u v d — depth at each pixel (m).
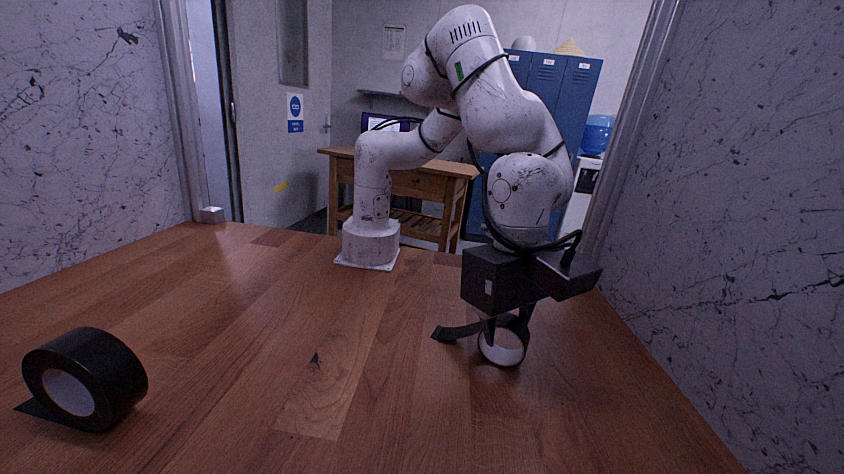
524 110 0.396
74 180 0.569
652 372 0.491
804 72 0.357
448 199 2.027
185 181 0.794
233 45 1.663
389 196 0.690
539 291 0.432
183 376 0.390
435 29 0.438
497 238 0.397
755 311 0.373
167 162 0.752
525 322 0.475
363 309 0.559
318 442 0.334
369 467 0.316
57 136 0.535
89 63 0.566
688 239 0.487
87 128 0.577
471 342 0.509
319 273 0.657
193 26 1.613
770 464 0.335
